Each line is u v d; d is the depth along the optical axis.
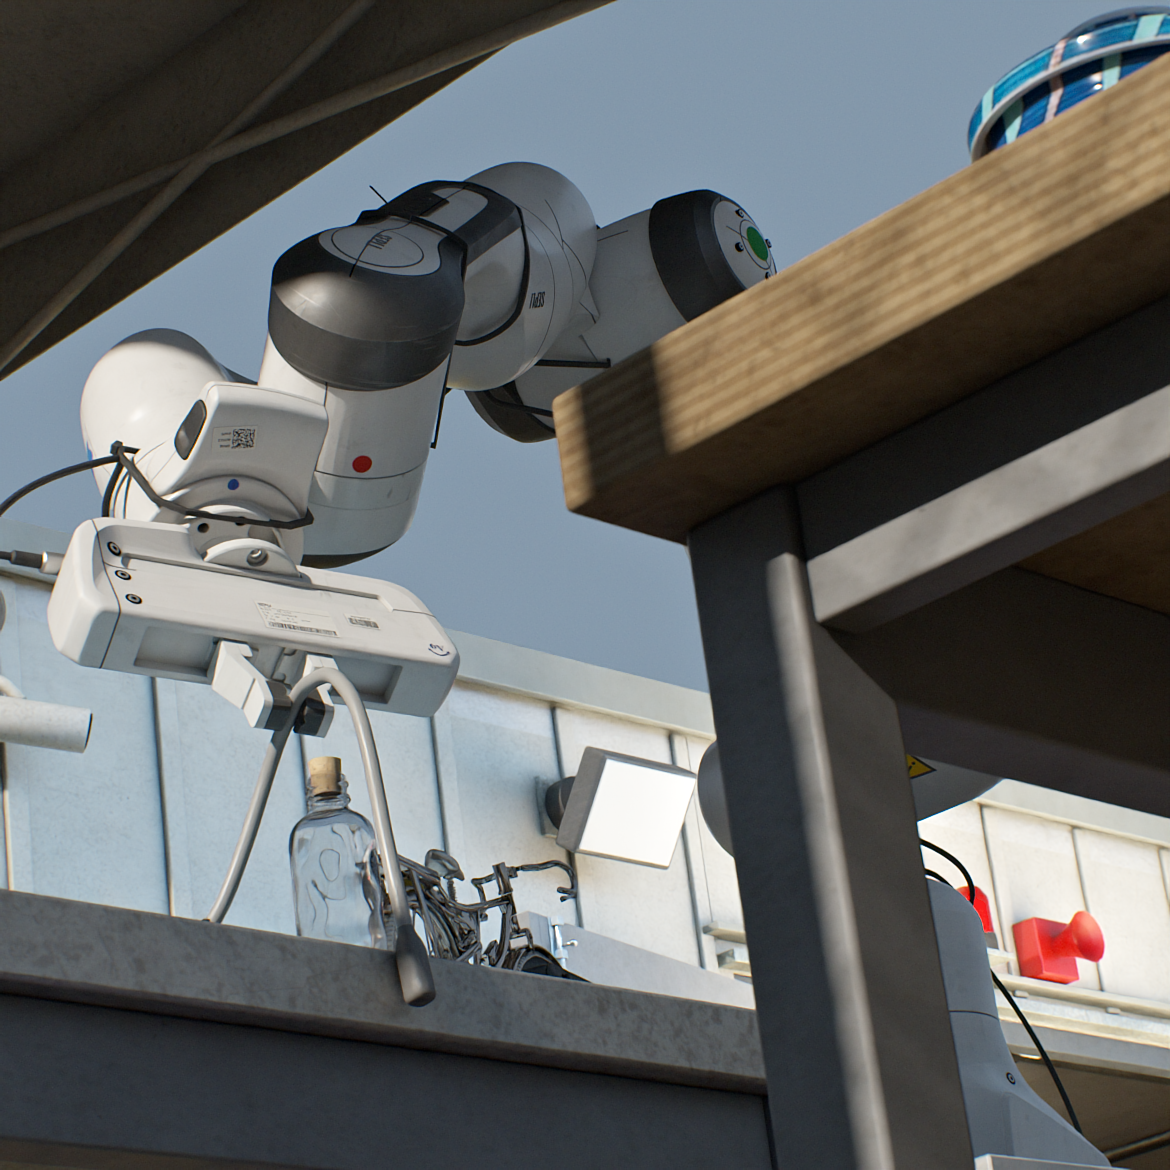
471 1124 1.522
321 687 1.634
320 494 1.798
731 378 0.967
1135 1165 10.061
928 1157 0.937
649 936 6.144
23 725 5.103
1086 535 1.070
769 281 0.964
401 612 1.711
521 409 2.144
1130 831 7.243
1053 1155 2.119
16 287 3.752
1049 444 0.939
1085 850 7.211
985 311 0.918
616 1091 1.597
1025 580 1.086
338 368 1.758
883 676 1.004
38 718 5.109
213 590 1.656
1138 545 1.083
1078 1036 6.974
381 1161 1.476
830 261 0.949
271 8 3.518
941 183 0.926
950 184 0.923
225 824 5.510
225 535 1.715
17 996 1.369
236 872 1.610
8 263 3.772
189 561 1.672
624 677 6.238
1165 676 1.125
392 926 1.679
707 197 2.136
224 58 3.560
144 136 3.635
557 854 6.049
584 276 2.074
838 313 0.943
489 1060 1.545
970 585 1.063
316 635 1.657
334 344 1.751
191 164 3.500
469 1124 1.522
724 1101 1.648
